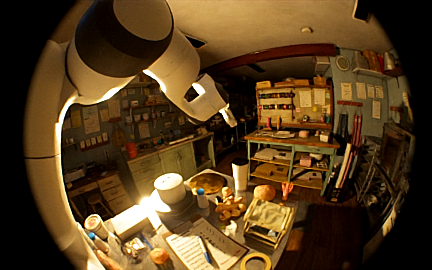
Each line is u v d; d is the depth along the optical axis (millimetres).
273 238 304
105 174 1109
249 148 1979
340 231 567
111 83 75
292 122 1933
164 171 1760
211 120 3532
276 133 1921
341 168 1085
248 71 3126
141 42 54
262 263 233
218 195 665
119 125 1649
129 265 168
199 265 247
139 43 53
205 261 266
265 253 273
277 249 276
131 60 60
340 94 1187
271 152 2037
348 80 1008
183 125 2781
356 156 1128
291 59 1972
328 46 970
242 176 637
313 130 2858
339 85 1156
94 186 920
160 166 1708
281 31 1037
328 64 1205
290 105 1795
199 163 2635
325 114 1496
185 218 494
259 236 359
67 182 620
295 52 1382
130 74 77
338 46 874
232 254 293
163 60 159
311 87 1511
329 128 1485
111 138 1540
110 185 1125
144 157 1476
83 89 60
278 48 1529
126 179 1756
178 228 423
